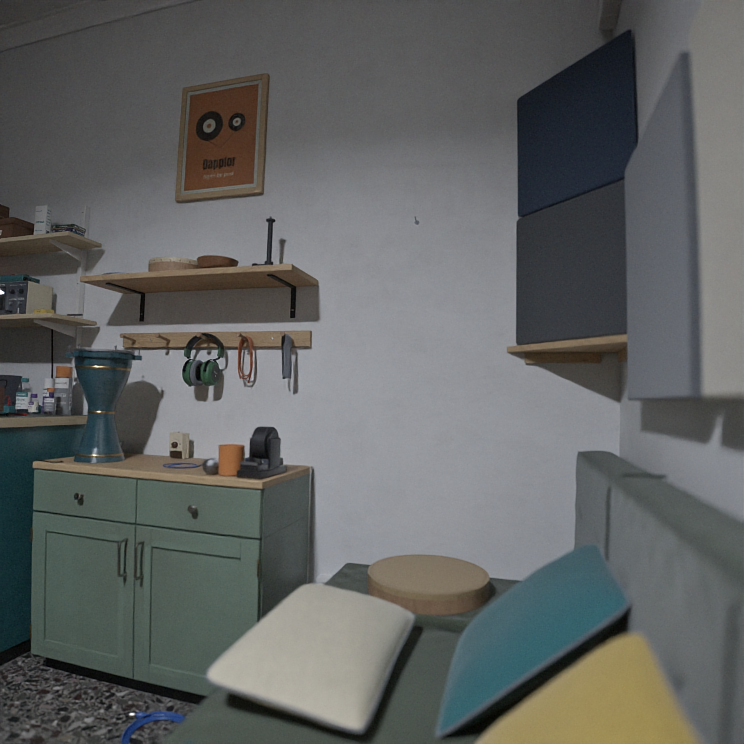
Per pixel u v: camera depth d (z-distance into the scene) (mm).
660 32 1152
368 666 962
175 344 2096
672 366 923
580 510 1496
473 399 1791
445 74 1876
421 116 1893
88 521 1697
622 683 590
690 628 536
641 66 1344
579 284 1532
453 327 1822
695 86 779
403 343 1867
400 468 1846
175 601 1603
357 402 1901
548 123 1660
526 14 1808
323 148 1990
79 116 2330
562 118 1610
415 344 1855
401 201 1896
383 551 1847
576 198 1553
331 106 1991
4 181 2437
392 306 1885
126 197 2228
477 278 1809
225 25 2143
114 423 1882
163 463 1853
